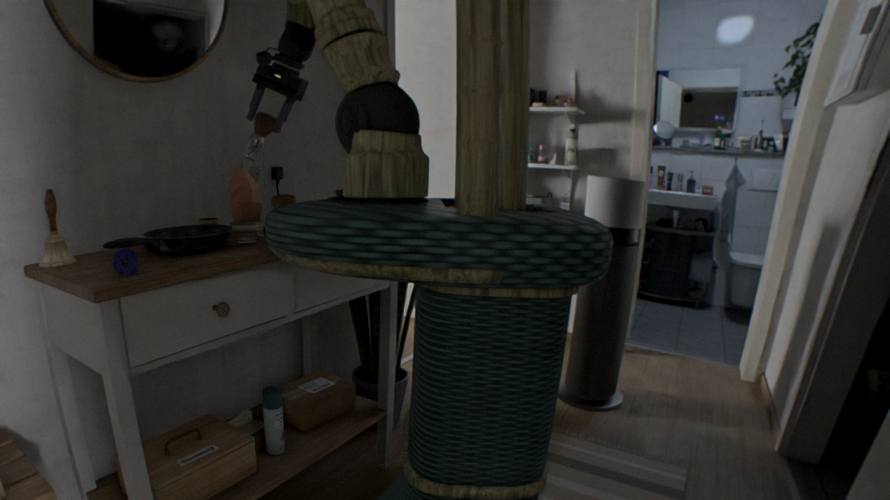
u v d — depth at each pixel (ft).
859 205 4.168
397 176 2.032
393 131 2.021
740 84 10.412
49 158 3.279
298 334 5.826
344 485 5.190
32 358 3.470
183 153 4.180
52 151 3.284
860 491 2.641
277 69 3.294
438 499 2.218
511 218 1.654
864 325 4.312
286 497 4.997
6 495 2.557
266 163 4.906
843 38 5.445
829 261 4.813
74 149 3.415
